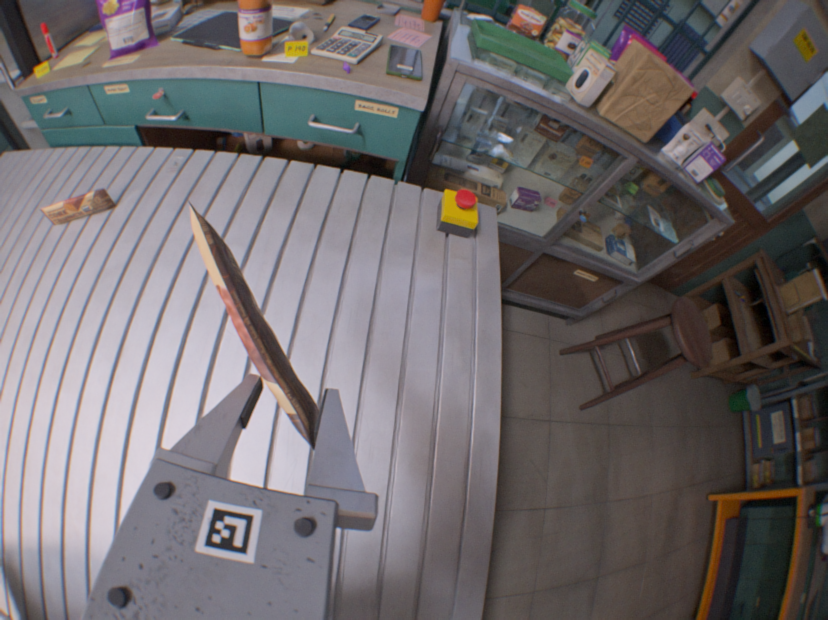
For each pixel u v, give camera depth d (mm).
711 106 730
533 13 605
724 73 590
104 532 273
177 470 80
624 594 1043
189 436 116
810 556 592
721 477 1471
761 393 1773
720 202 666
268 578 62
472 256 614
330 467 125
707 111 751
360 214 604
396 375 490
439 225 600
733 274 1478
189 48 455
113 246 444
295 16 585
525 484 1190
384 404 469
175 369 411
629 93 506
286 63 477
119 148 518
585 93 543
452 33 587
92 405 340
